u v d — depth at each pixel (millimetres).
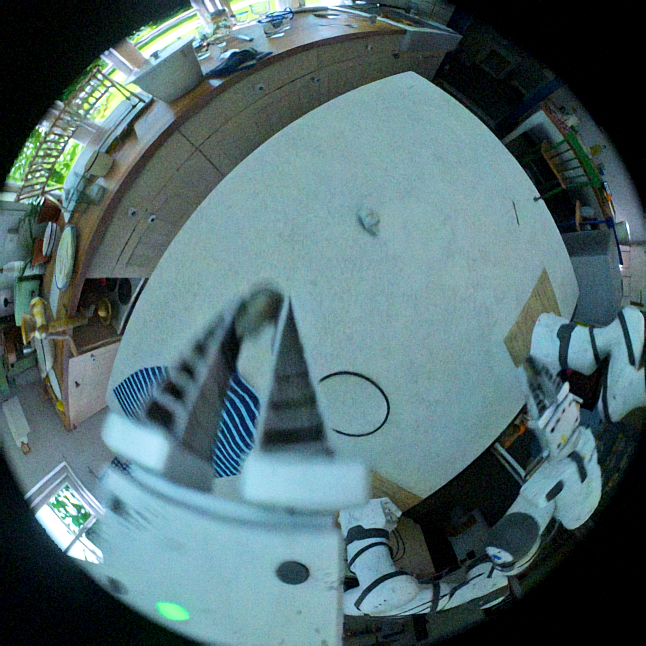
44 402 360
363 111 334
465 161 343
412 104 319
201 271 400
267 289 104
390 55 333
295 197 376
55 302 328
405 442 446
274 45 202
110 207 299
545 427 125
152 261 649
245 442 430
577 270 484
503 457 1314
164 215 534
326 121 343
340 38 201
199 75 203
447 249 381
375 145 351
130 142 256
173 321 417
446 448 450
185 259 397
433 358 414
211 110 315
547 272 371
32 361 333
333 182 369
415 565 711
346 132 348
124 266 515
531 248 365
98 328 630
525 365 402
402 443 447
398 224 378
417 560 776
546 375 154
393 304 401
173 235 657
